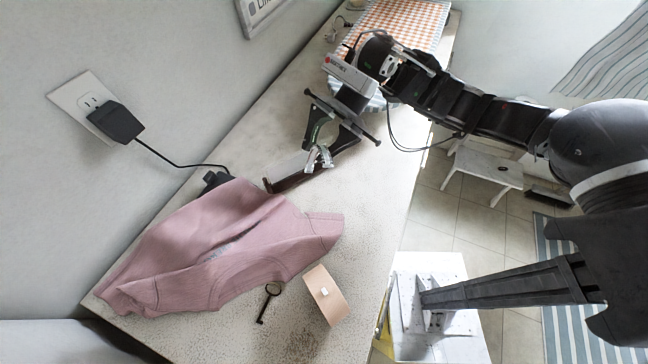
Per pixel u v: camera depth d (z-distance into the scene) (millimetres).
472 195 1591
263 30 692
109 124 376
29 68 302
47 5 298
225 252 485
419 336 779
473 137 1618
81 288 460
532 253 1387
